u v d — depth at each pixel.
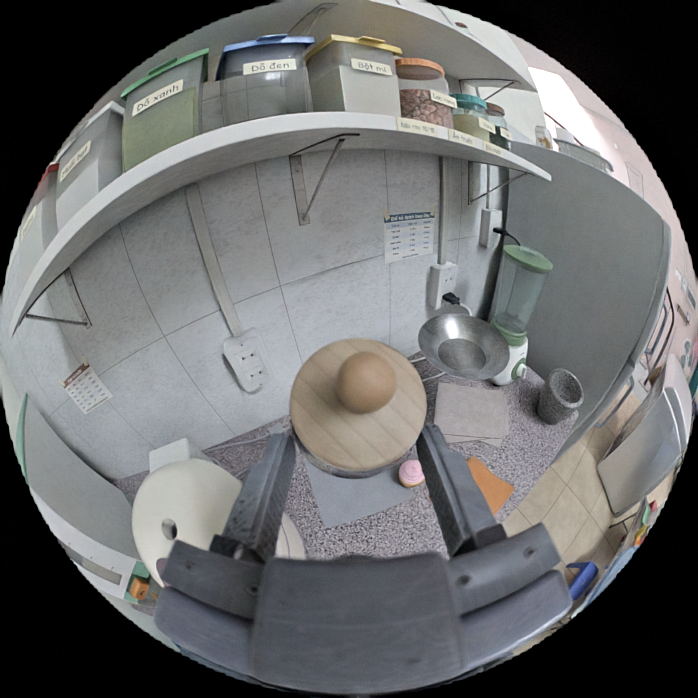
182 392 0.447
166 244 0.286
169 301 0.340
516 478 0.426
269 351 0.513
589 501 0.696
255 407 0.581
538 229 0.506
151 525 0.174
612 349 0.379
